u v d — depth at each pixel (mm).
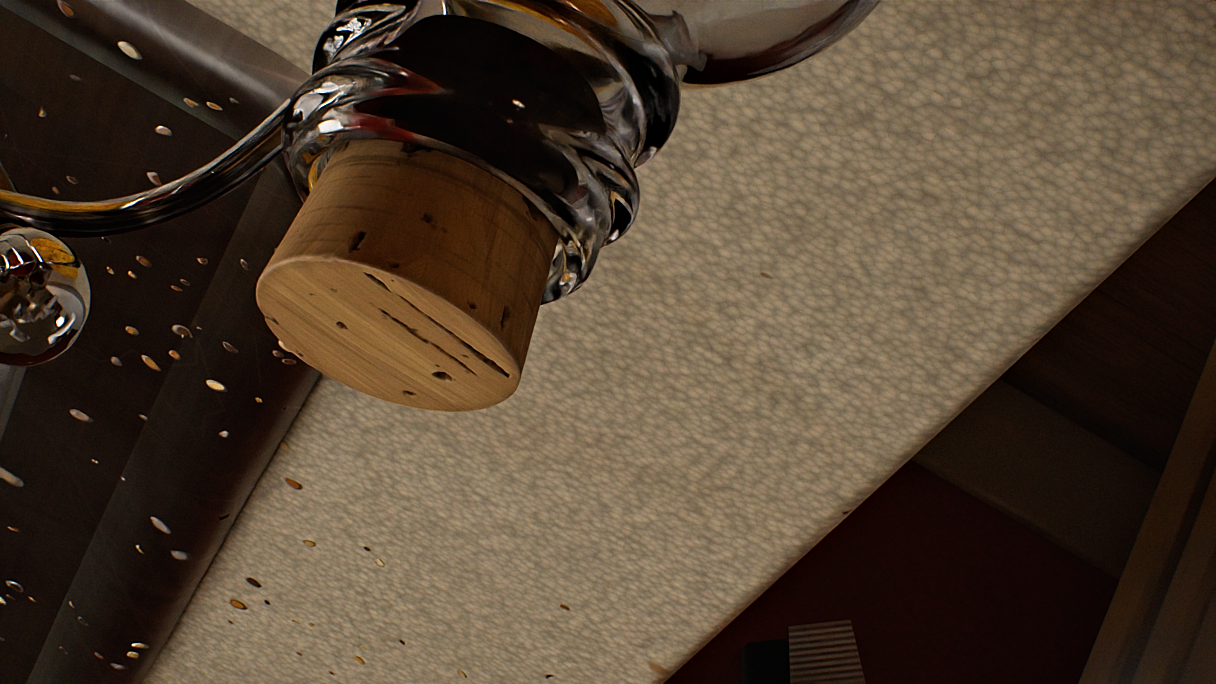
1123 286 1922
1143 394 2009
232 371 406
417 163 163
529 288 165
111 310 410
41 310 238
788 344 350
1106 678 596
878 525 2006
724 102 317
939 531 2018
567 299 362
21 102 375
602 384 375
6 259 238
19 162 388
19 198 246
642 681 440
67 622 511
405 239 160
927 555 2008
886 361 344
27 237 240
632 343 364
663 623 422
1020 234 314
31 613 517
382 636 466
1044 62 290
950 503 2029
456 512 421
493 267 162
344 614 466
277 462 432
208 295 394
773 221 331
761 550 393
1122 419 2044
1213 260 1860
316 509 439
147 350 415
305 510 441
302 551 453
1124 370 1996
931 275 327
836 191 322
